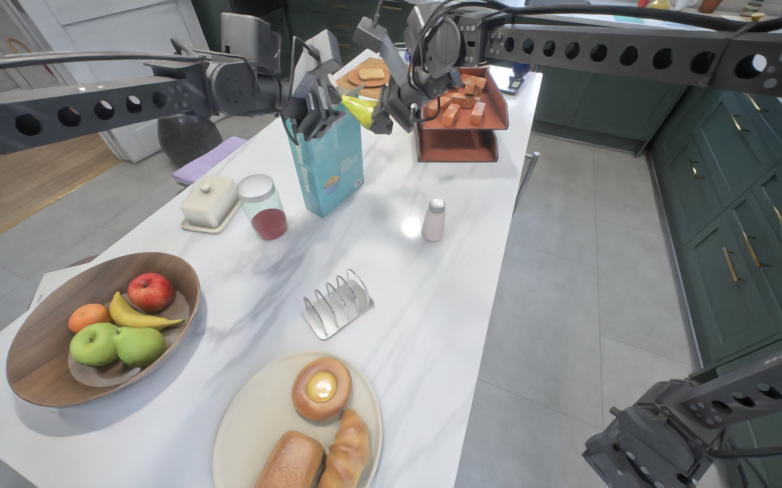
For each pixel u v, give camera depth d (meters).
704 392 0.336
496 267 0.739
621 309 1.684
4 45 2.888
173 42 0.360
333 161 0.770
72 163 2.492
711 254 1.564
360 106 0.584
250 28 0.398
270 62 0.440
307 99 0.484
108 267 0.652
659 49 0.257
